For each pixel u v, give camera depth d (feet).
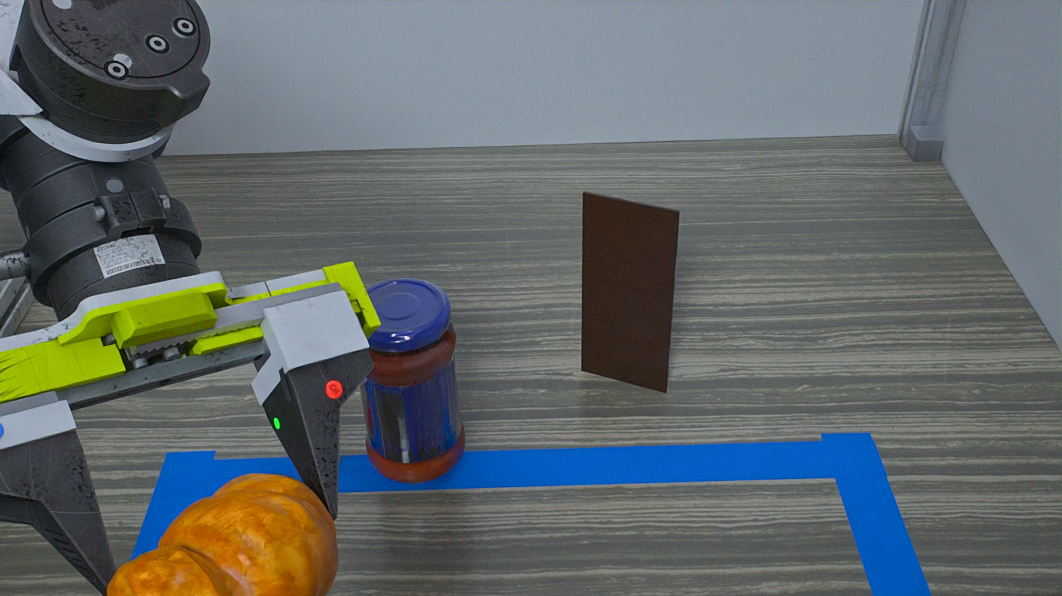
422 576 2.323
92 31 1.213
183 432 2.700
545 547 2.376
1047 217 2.903
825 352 2.875
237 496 1.209
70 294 1.315
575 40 3.573
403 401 2.336
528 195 3.549
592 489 2.508
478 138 3.796
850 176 3.586
